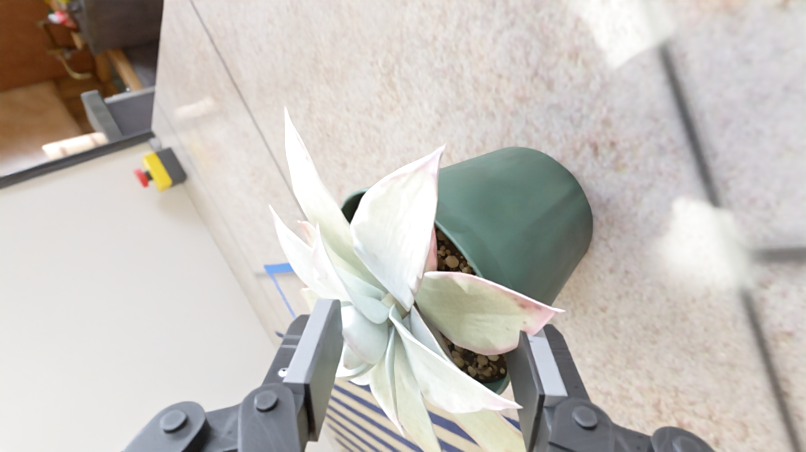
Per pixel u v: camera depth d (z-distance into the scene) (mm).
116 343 833
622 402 237
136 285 862
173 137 777
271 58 356
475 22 194
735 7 126
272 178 488
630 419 238
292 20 306
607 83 164
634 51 152
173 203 915
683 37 139
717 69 136
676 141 155
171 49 546
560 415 90
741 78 133
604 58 160
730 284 164
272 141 438
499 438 139
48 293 784
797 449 174
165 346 878
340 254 175
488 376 171
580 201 187
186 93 587
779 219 142
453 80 220
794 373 162
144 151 895
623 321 210
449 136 241
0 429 730
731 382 183
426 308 156
